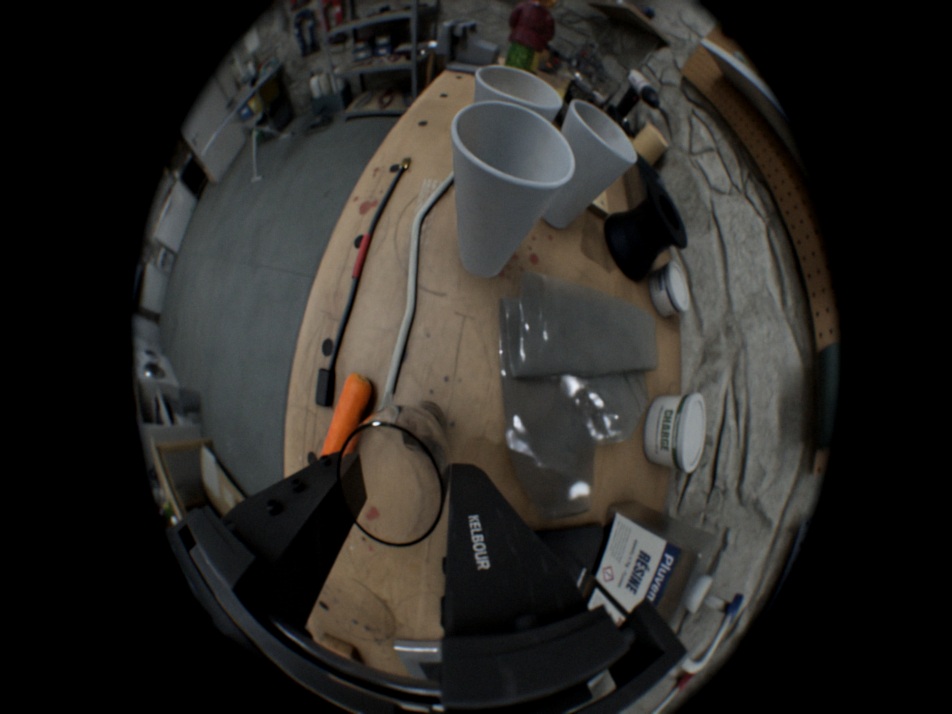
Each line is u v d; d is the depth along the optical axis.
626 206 0.330
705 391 0.238
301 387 0.184
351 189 1.127
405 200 0.239
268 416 0.822
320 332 0.198
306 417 0.181
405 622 0.158
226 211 0.773
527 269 0.256
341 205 1.099
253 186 0.905
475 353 0.230
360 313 0.211
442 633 0.164
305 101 0.975
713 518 0.139
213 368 0.667
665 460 0.214
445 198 0.249
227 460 0.615
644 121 0.381
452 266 0.238
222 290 0.758
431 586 0.179
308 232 1.027
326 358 0.196
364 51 0.681
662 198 0.204
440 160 0.258
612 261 0.292
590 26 0.467
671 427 0.207
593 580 0.208
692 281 0.291
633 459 0.253
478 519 0.059
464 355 0.227
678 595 0.069
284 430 0.846
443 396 0.217
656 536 0.138
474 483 0.077
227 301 0.777
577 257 0.276
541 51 0.256
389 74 1.069
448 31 0.209
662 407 0.240
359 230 0.222
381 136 1.233
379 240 0.225
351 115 1.146
